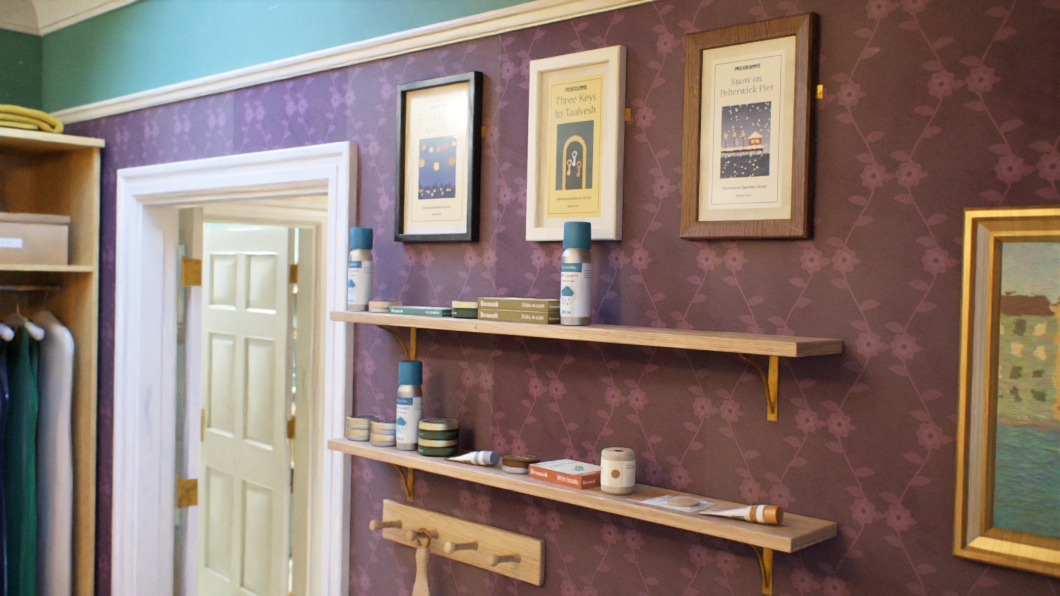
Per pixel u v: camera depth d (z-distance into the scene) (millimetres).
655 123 1834
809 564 1626
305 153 2539
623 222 1884
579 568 1957
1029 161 1399
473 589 2161
